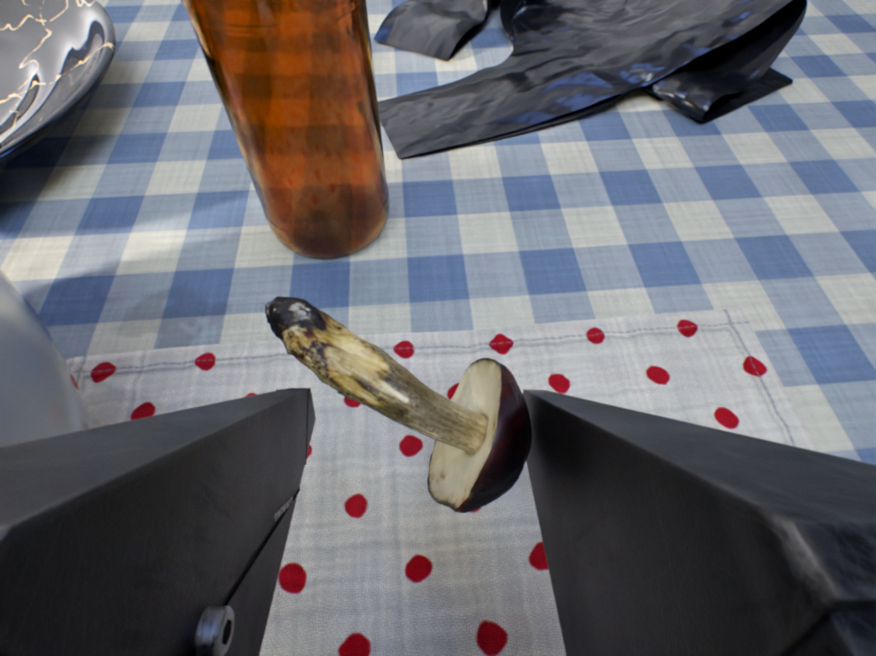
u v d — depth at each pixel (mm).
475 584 162
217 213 260
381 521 173
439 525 173
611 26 348
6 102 301
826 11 389
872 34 369
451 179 276
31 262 240
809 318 224
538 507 106
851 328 221
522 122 300
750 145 294
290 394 107
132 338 216
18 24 338
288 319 111
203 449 61
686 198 268
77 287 232
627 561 61
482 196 268
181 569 56
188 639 58
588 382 204
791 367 210
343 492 179
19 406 110
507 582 163
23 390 113
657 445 59
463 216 260
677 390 202
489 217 259
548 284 235
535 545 169
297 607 158
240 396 200
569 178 277
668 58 313
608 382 204
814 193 271
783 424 194
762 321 223
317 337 111
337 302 228
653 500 55
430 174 278
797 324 223
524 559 167
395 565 165
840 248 249
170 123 303
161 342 215
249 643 79
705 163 285
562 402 99
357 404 198
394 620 157
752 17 312
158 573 51
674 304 228
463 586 162
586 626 76
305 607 158
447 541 170
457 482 110
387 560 166
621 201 267
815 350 215
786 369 210
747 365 209
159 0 393
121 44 355
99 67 279
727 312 224
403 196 268
